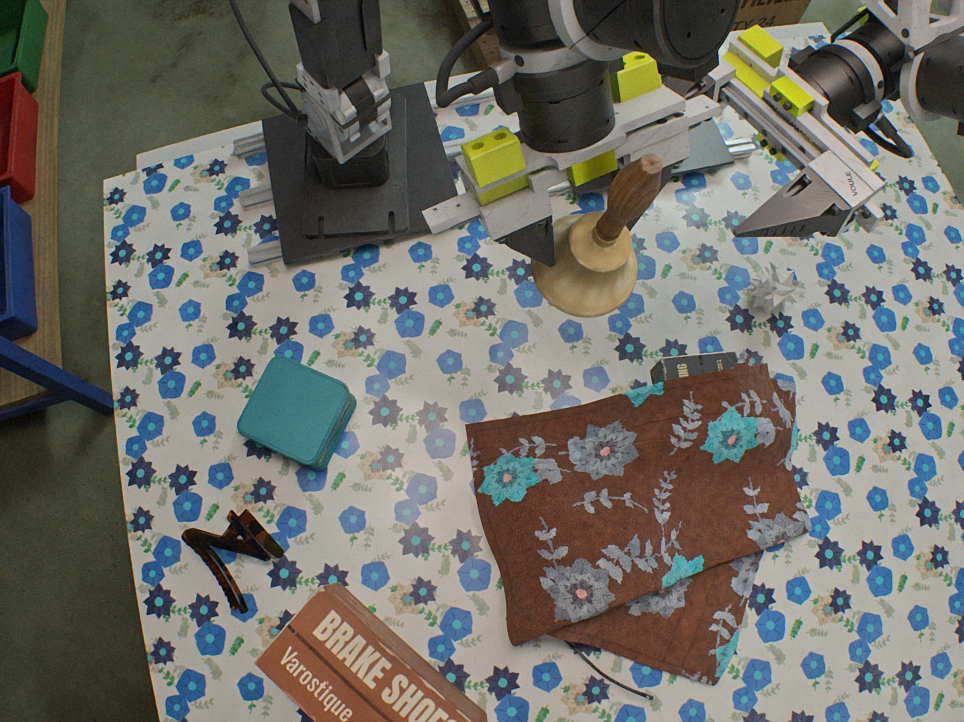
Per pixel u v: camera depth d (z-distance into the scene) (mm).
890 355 741
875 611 643
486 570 658
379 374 726
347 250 776
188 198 800
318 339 738
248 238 781
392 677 546
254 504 676
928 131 1821
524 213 380
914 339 748
